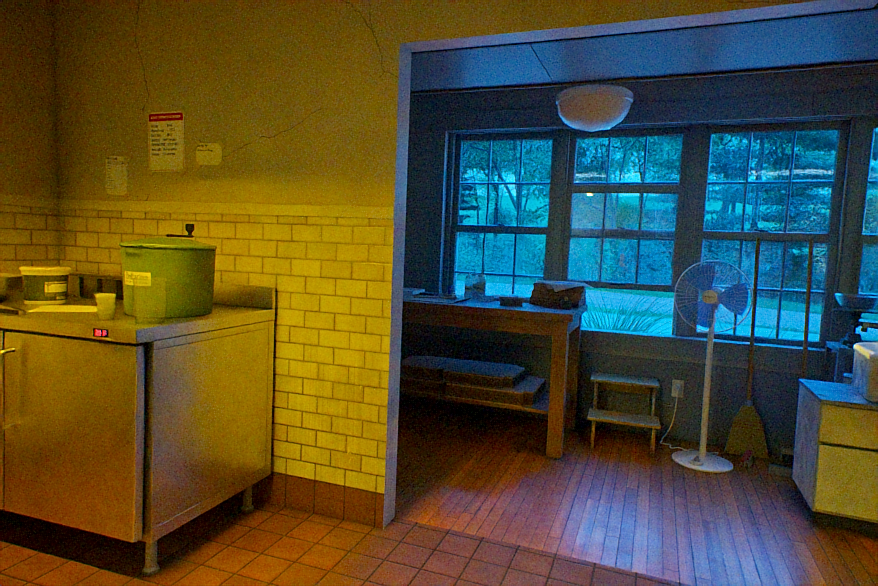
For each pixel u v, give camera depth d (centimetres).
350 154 250.7
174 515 218.6
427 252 451.2
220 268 278.3
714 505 295.6
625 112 309.3
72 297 270.3
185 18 276.3
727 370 383.2
